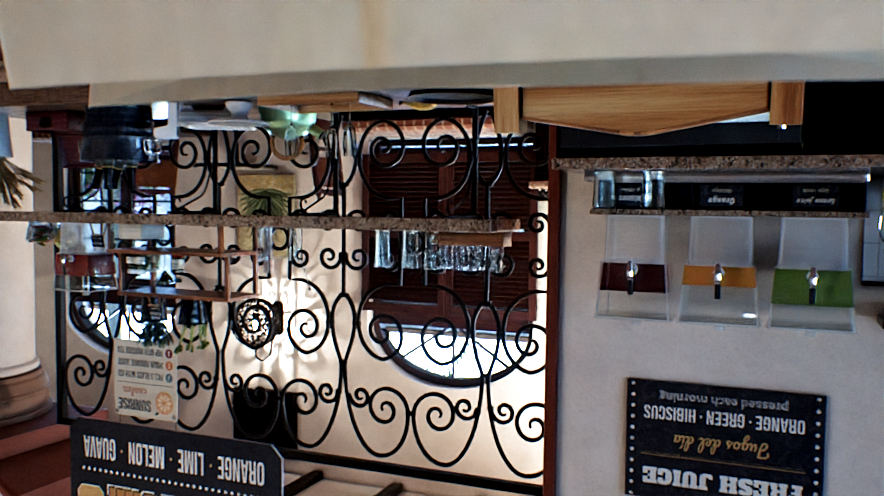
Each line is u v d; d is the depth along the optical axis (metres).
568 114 0.977
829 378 2.545
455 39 0.148
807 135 2.004
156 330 3.954
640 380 2.757
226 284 3.603
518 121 1.000
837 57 0.152
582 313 2.836
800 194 2.329
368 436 6.632
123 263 3.839
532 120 0.998
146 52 0.170
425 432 6.432
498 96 1.007
